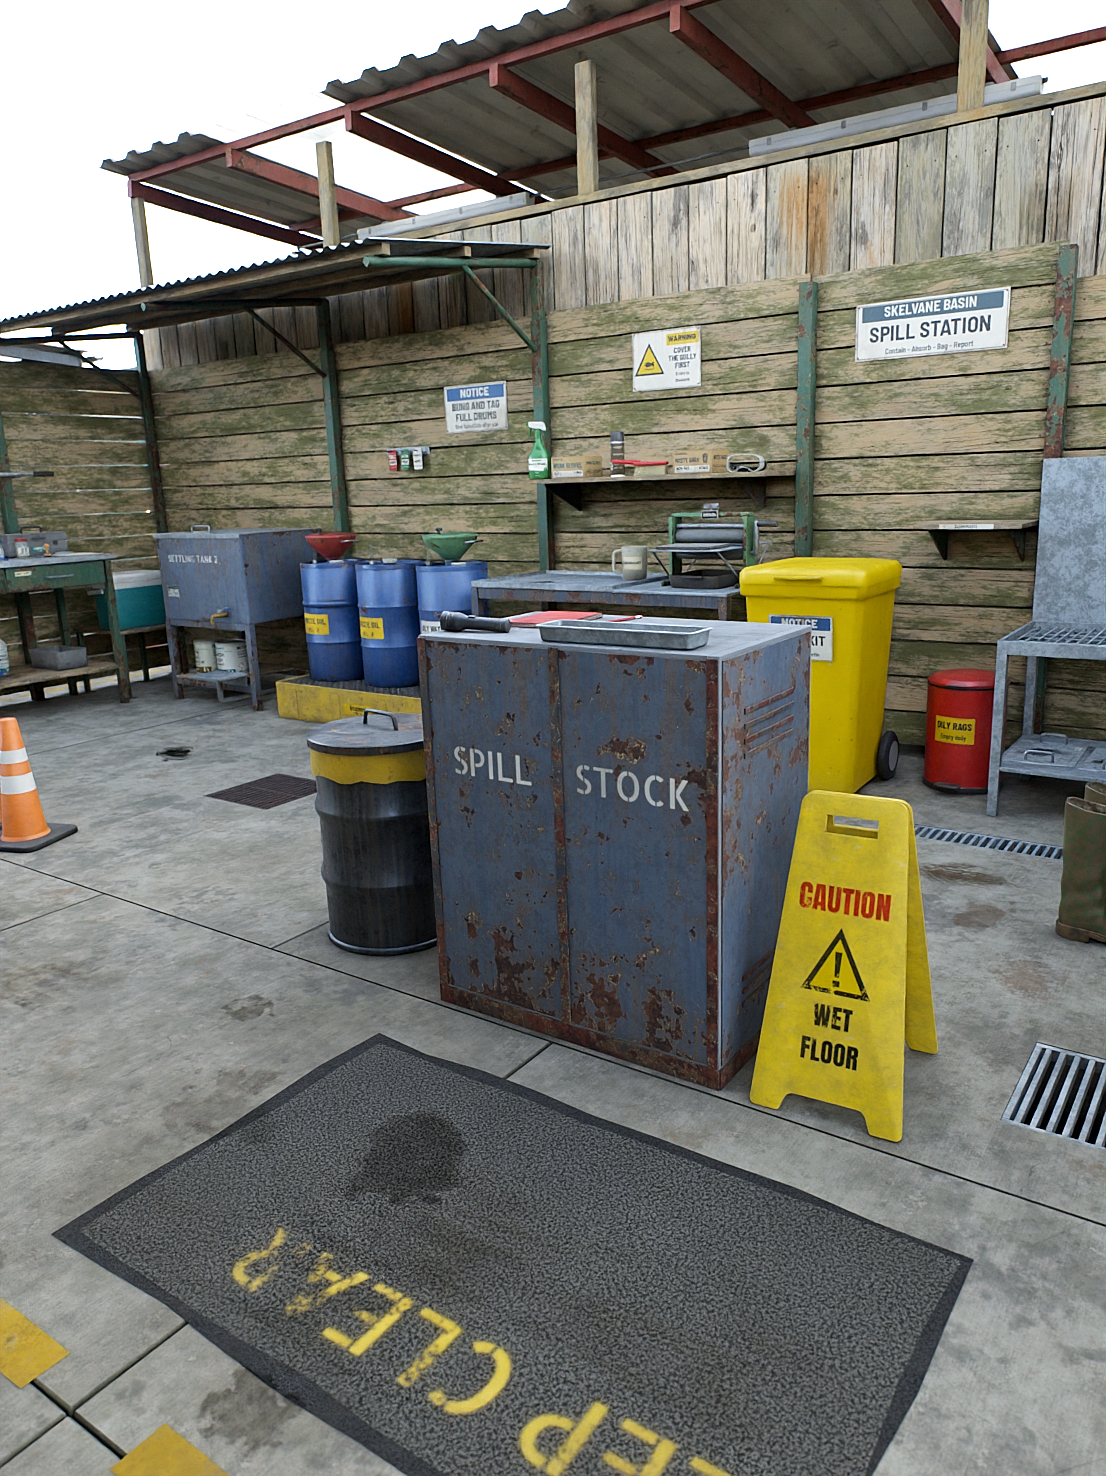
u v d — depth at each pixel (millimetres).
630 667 2048
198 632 7278
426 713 2383
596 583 4755
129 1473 1348
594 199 4985
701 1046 2147
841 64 5306
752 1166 1909
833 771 4014
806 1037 2048
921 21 4812
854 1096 1999
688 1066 2175
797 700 2263
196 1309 1616
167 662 7375
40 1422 1429
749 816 2120
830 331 4400
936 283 4128
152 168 6727
